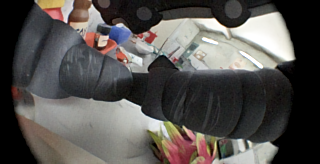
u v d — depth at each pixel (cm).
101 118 7.3
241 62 86.0
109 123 7.6
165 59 22.0
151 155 6.9
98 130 5.8
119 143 6.3
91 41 14.7
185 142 6.2
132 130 9.0
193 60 303.2
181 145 5.9
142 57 29.7
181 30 339.8
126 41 30.5
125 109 11.0
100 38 12.1
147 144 8.4
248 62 61.3
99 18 16.0
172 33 107.5
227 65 136.2
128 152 5.8
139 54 30.1
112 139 6.2
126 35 25.3
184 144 5.9
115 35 20.4
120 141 6.6
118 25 21.0
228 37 124.4
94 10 10.1
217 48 186.1
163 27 100.5
